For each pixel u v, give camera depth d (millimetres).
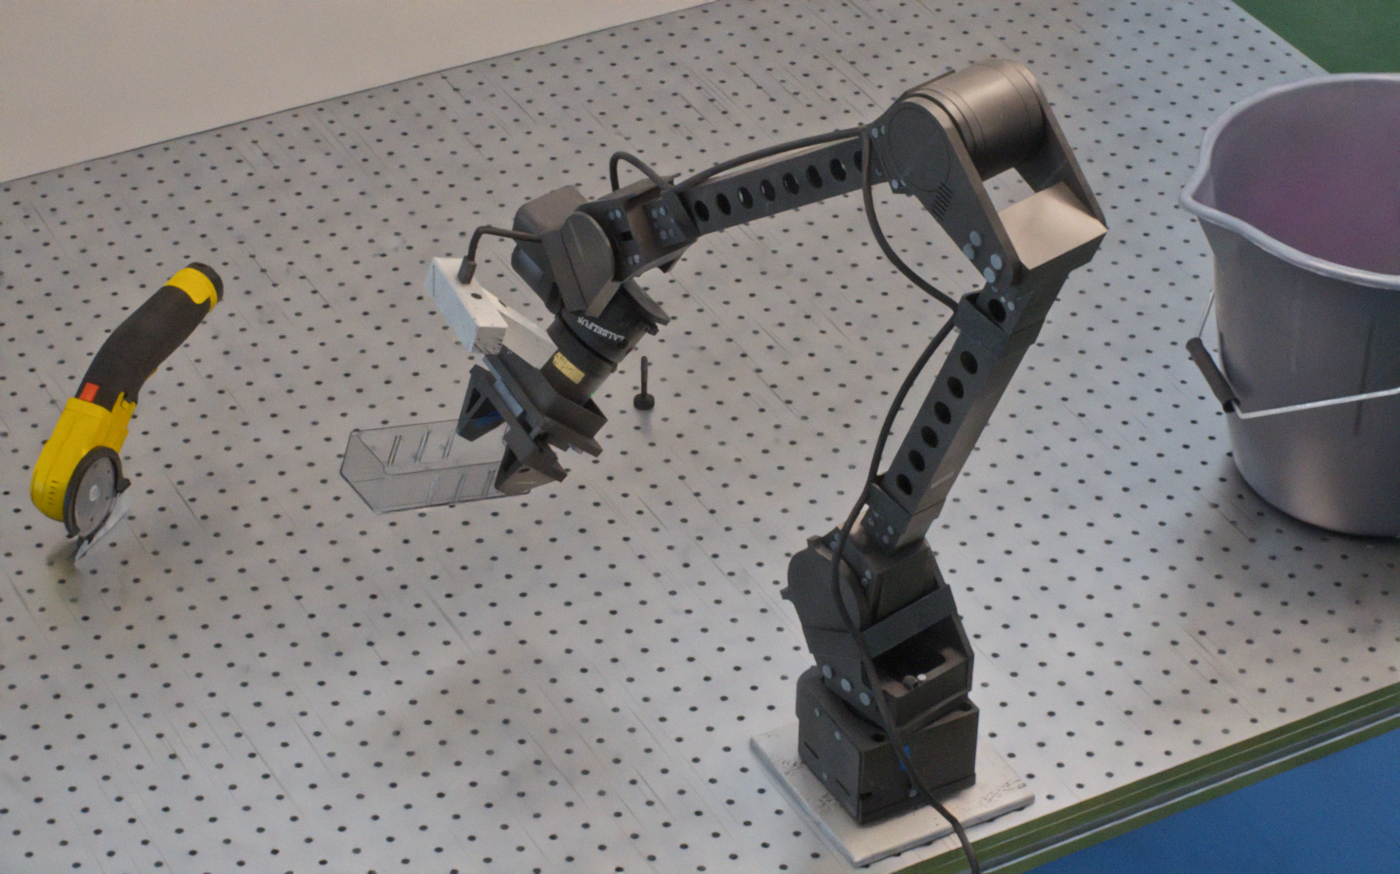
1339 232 2817
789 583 2420
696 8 3396
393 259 3027
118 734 2514
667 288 2995
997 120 2119
